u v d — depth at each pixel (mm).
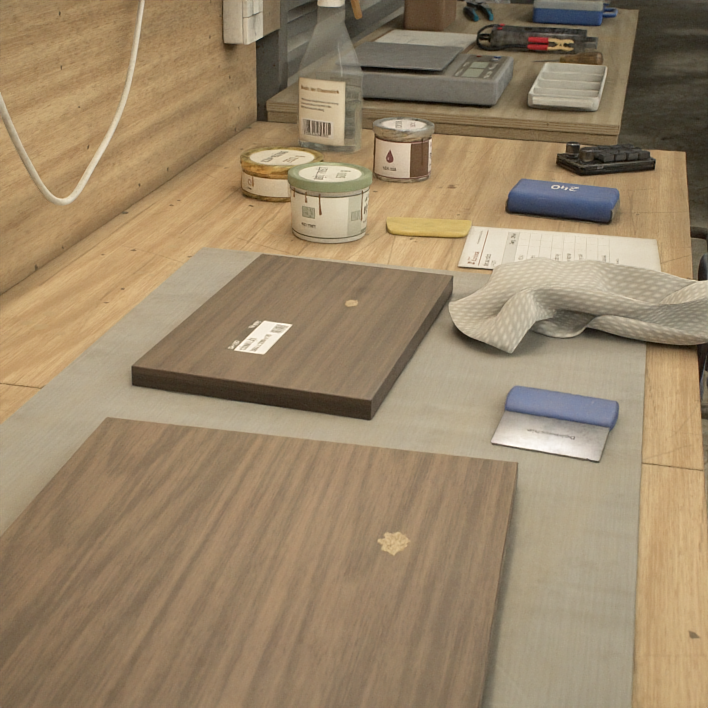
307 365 982
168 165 1565
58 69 1241
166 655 634
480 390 987
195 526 752
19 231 1198
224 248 1323
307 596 685
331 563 716
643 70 7337
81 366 1016
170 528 749
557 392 953
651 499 838
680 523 809
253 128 1860
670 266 1297
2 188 1156
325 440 901
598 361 1047
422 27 2888
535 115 2036
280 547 731
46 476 842
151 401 956
